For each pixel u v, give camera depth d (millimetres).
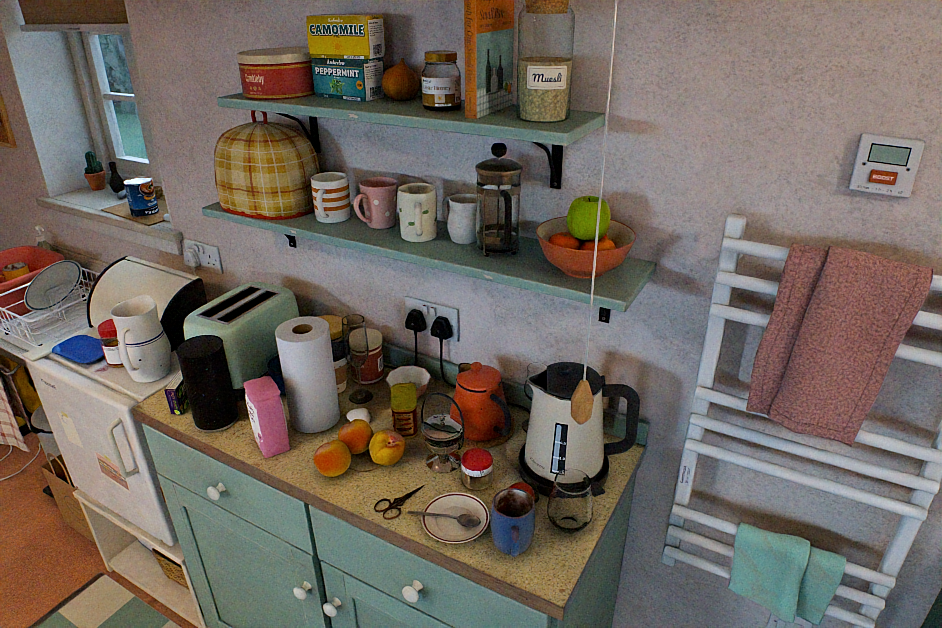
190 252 1928
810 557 1209
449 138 1350
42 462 2663
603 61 1128
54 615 1999
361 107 1226
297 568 1437
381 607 1323
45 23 1999
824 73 967
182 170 1834
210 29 1559
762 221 1105
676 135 1119
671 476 1420
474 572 1115
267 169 1405
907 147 937
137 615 2009
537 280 1160
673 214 1179
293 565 1442
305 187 1460
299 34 1431
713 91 1059
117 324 1563
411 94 1270
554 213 1300
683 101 1089
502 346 1509
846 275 964
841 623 1353
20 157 2279
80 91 2291
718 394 1179
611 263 1123
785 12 960
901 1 881
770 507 1326
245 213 1475
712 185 1123
